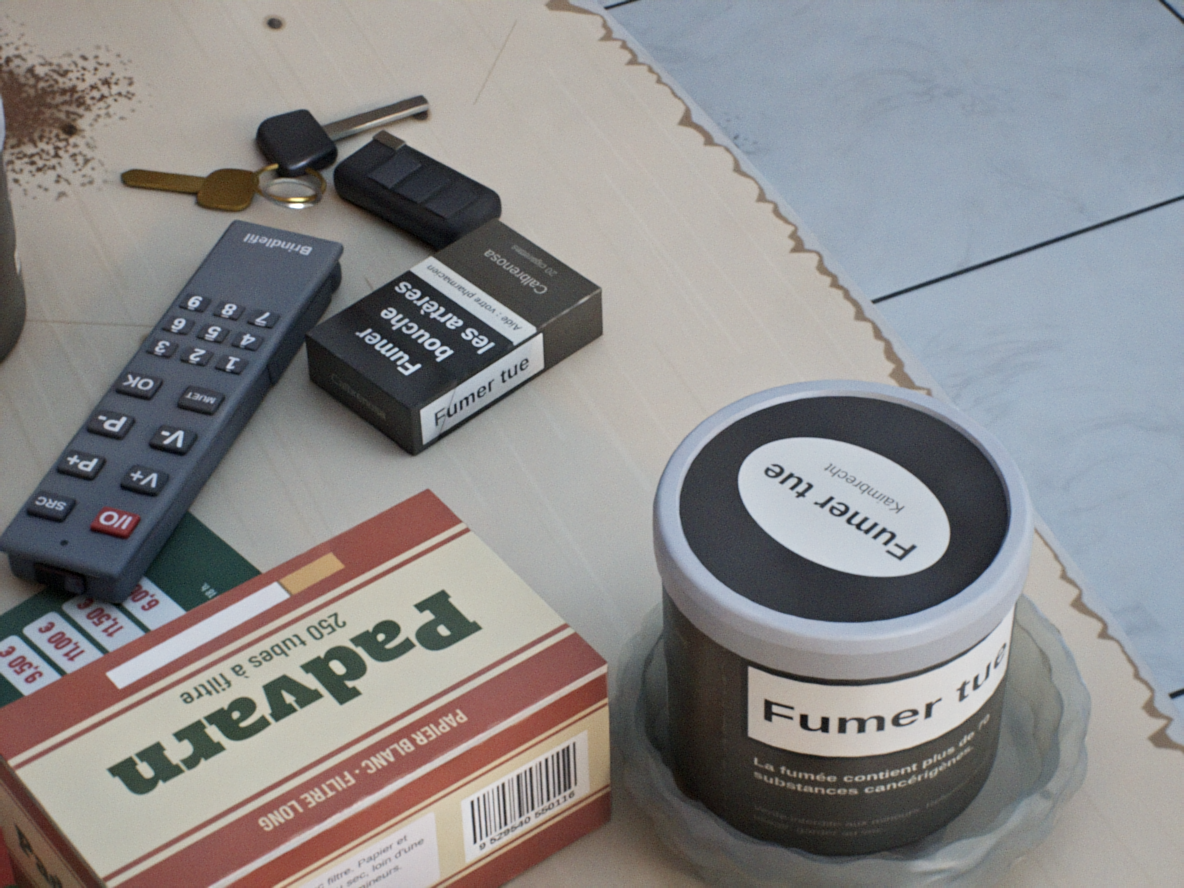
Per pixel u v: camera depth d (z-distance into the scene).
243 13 1.208
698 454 0.857
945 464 0.851
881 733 0.832
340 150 1.142
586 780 0.882
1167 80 1.831
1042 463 1.593
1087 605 0.962
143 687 0.853
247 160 1.139
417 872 0.855
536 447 1.022
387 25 1.200
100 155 1.144
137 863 0.807
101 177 1.134
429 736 0.837
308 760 0.832
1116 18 1.878
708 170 1.128
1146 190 1.755
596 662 0.856
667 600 0.849
